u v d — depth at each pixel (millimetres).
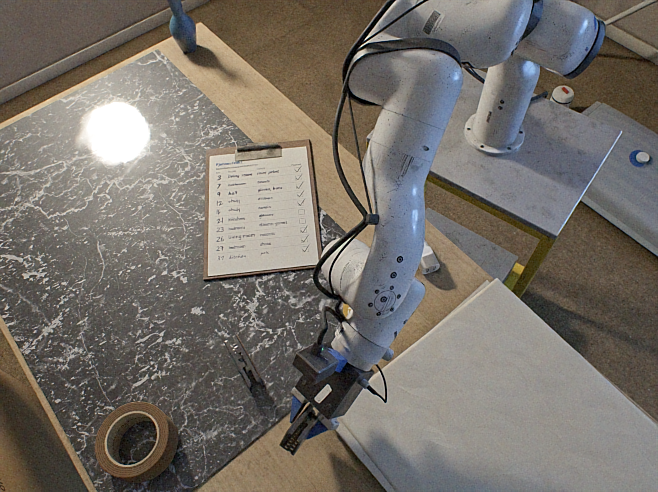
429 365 887
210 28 2603
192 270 1025
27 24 2237
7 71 2309
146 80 1306
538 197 1078
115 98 1277
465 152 1145
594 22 806
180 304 988
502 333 912
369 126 2236
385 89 656
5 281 1025
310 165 1146
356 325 750
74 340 958
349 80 683
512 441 821
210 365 926
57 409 894
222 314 975
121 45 2558
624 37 2417
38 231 1083
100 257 1047
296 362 690
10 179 1157
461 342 906
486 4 671
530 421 835
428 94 629
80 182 1146
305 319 965
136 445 860
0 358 1753
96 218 1096
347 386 750
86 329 968
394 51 645
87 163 1173
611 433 822
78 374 925
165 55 1355
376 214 637
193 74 1315
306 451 849
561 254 1890
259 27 2596
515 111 1050
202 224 1080
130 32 2548
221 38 2562
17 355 949
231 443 857
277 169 1141
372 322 741
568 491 782
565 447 814
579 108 2252
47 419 1449
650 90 2294
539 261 1117
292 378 909
